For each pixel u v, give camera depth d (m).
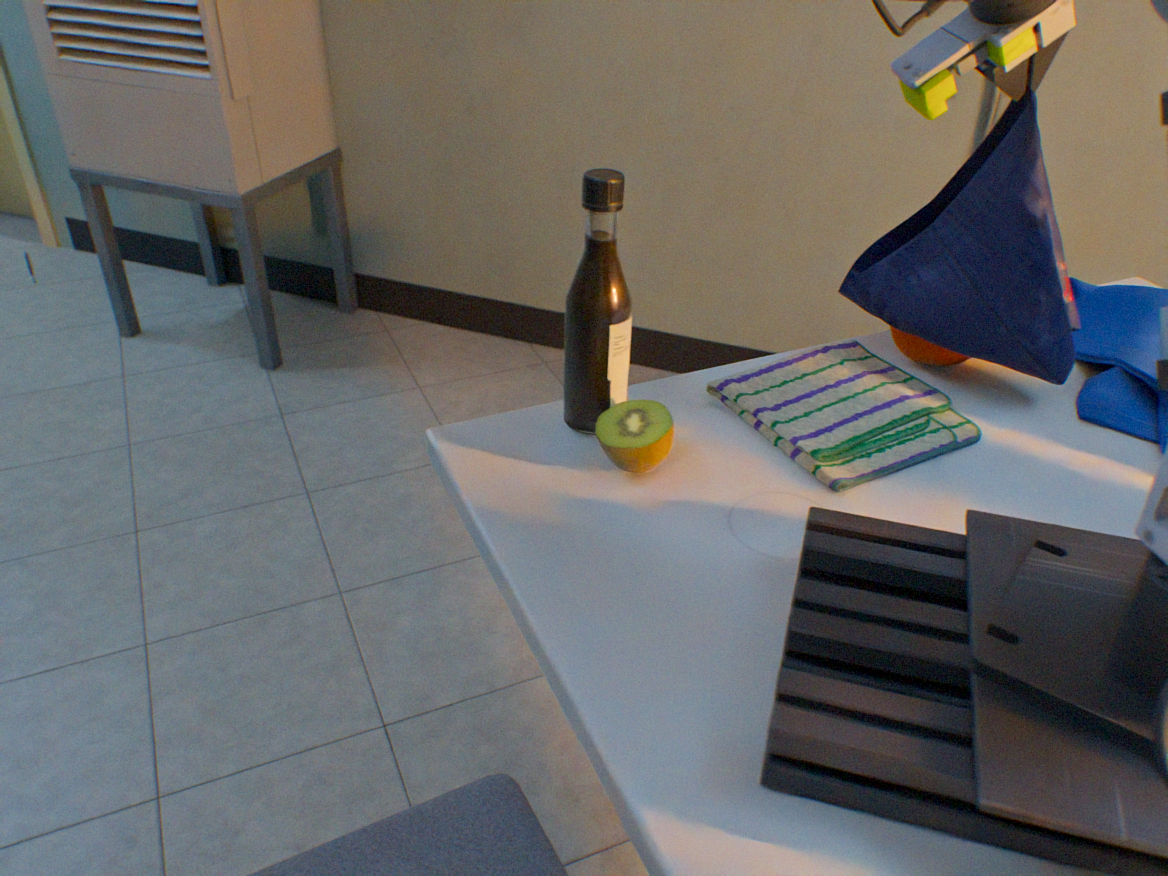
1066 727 0.430
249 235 2.089
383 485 1.899
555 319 2.333
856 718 0.449
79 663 1.505
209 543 1.747
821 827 0.441
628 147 2.047
